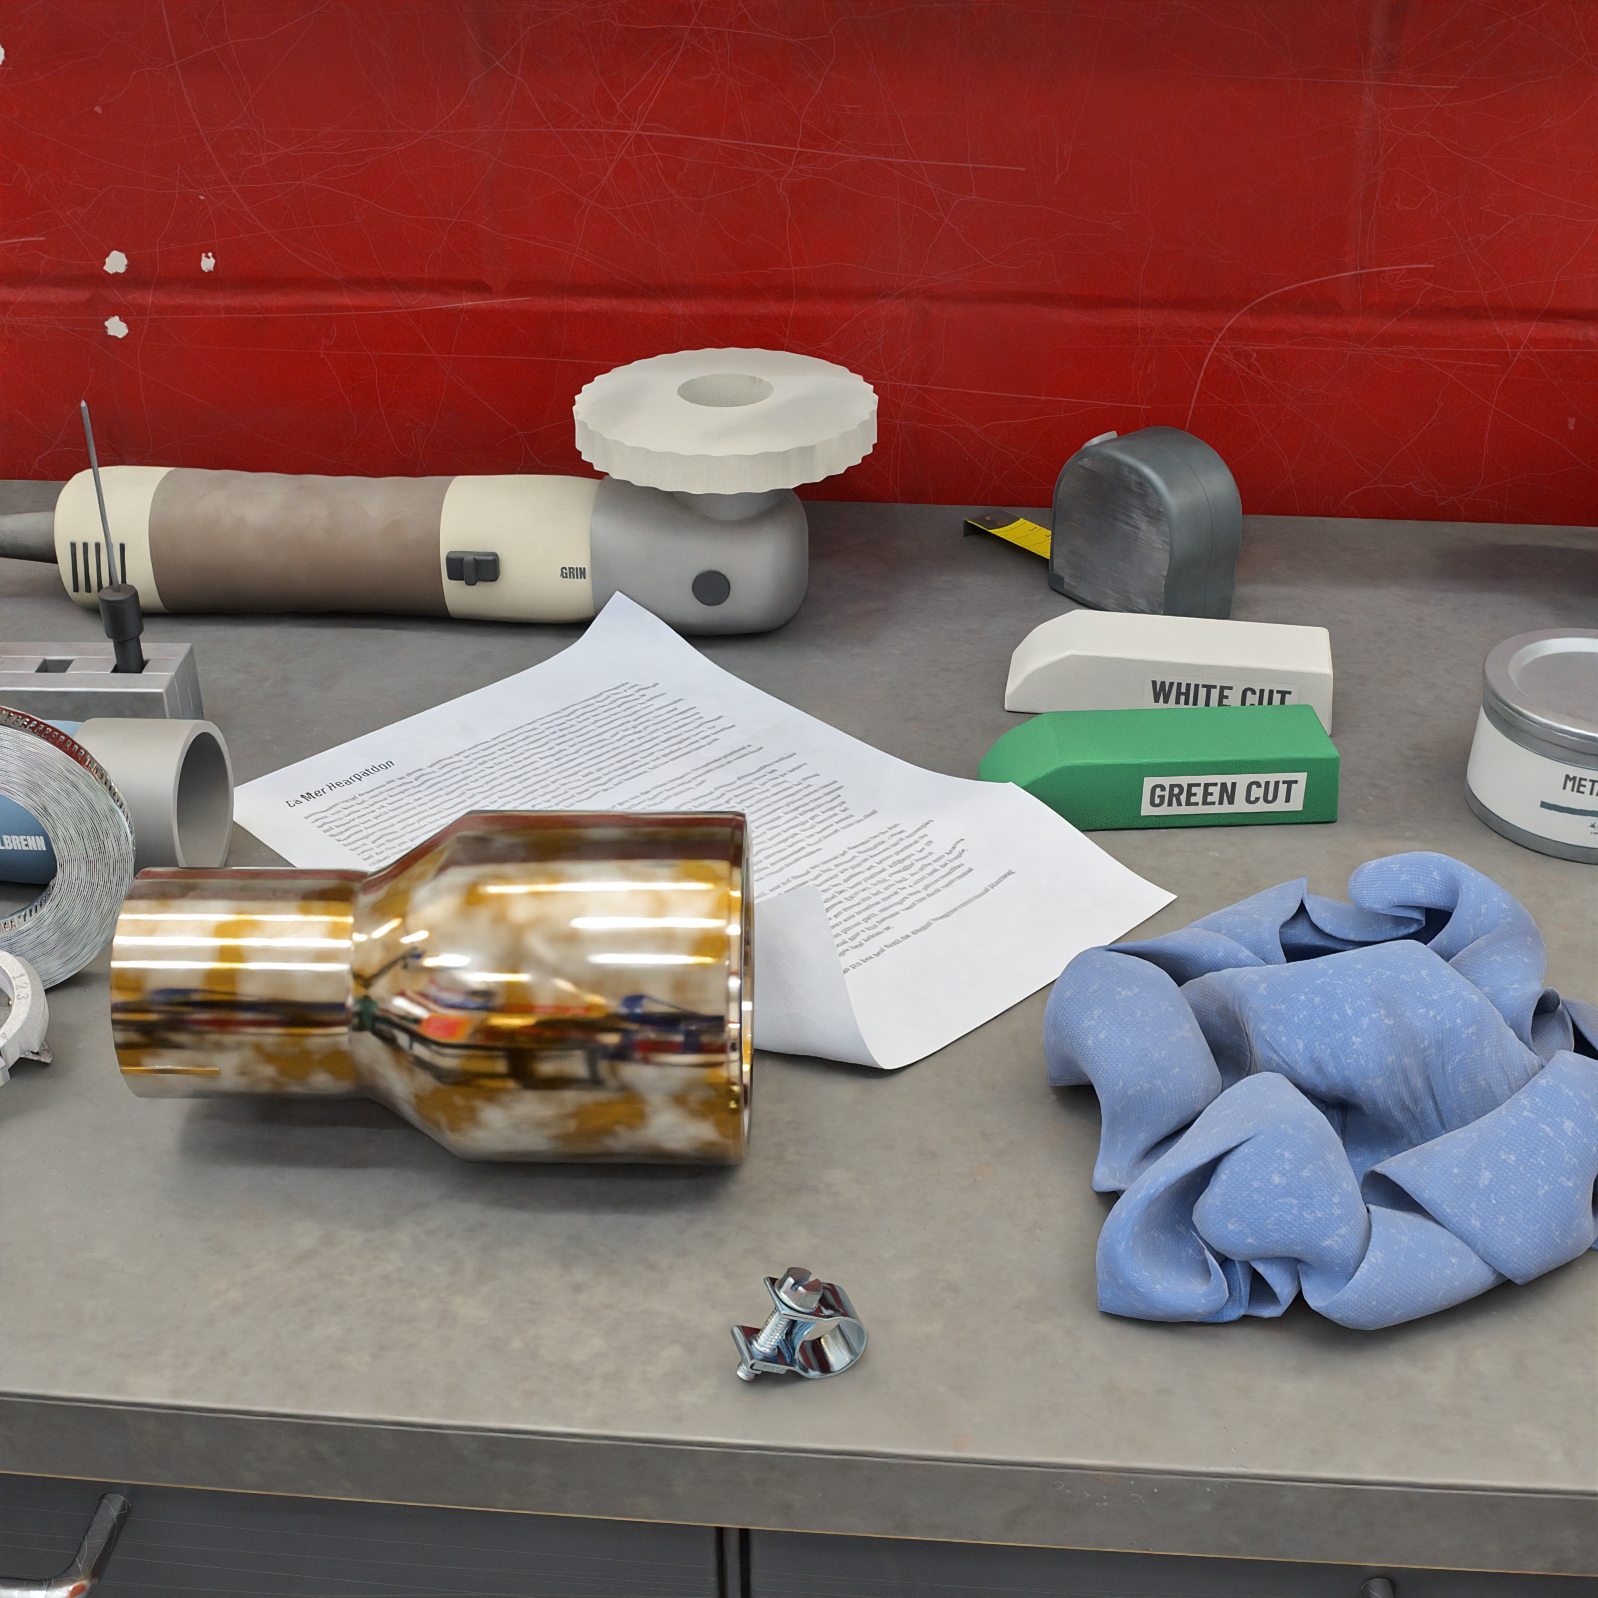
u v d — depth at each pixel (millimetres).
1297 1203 541
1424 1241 548
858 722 846
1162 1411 535
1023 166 949
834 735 834
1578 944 711
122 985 577
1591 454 995
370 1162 618
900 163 953
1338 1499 520
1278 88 921
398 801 793
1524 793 755
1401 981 601
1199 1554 537
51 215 998
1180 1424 531
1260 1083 577
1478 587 952
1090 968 621
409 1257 584
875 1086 648
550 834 583
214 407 1043
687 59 937
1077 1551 611
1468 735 835
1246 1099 571
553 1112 568
